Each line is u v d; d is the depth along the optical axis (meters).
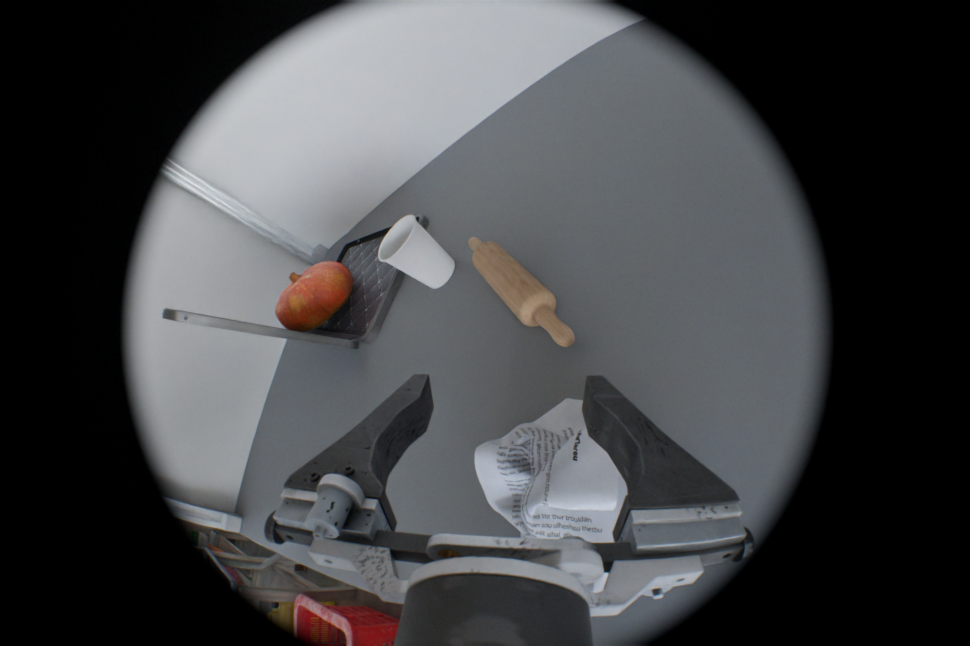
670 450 0.118
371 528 0.102
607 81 0.442
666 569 0.085
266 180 0.801
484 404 0.327
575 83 0.499
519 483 0.243
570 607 0.069
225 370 0.743
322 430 0.526
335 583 1.372
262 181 0.803
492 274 0.348
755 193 0.233
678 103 0.331
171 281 0.685
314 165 0.771
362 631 0.866
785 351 0.181
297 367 0.740
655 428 0.129
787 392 0.171
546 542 0.081
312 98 0.624
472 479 0.296
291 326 0.608
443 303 0.456
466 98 0.636
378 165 0.777
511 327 0.350
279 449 0.614
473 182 0.565
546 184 0.423
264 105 0.625
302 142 0.714
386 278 0.603
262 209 0.887
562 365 0.289
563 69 0.553
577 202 0.369
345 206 0.887
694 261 0.249
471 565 0.074
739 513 0.091
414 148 0.738
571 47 0.538
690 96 0.322
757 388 0.185
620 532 0.106
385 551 0.098
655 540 0.090
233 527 0.584
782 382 0.176
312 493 0.112
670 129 0.323
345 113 0.659
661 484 0.105
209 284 0.765
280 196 0.850
